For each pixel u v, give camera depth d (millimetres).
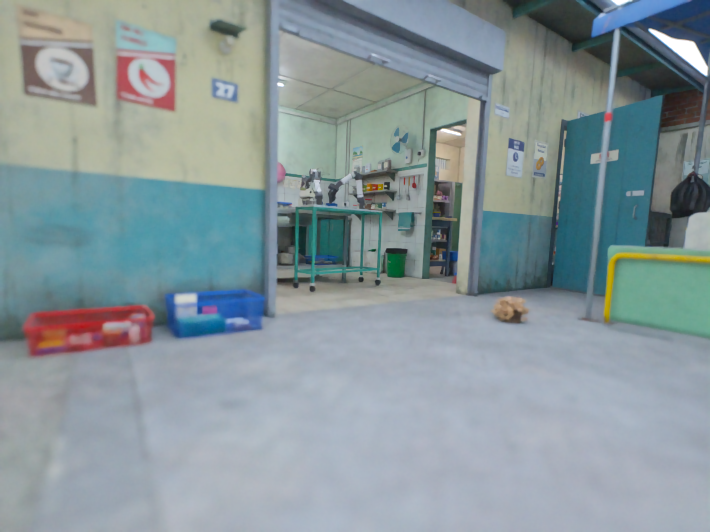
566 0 3809
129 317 2305
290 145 6644
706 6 3067
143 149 2258
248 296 2708
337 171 7149
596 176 4409
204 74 2403
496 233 4246
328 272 4033
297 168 6761
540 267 4822
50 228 2056
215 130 2472
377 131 6144
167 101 2302
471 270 4056
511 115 4179
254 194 2658
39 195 2018
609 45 4688
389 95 5832
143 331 2022
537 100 4418
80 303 2163
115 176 2194
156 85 2263
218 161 2501
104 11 2095
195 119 2399
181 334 2159
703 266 2503
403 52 3174
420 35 3100
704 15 3196
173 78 2308
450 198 8393
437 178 8243
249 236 2668
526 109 4319
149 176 2289
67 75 2033
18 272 2003
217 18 2414
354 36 2895
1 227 1949
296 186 6784
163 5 2245
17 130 1947
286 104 6415
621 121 4165
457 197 8517
